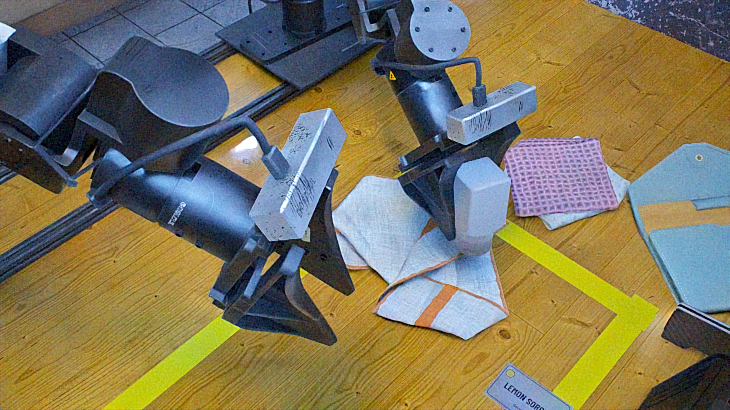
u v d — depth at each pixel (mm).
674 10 1065
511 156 891
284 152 426
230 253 465
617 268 792
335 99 998
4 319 754
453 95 685
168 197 448
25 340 736
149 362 717
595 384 696
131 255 811
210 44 2386
